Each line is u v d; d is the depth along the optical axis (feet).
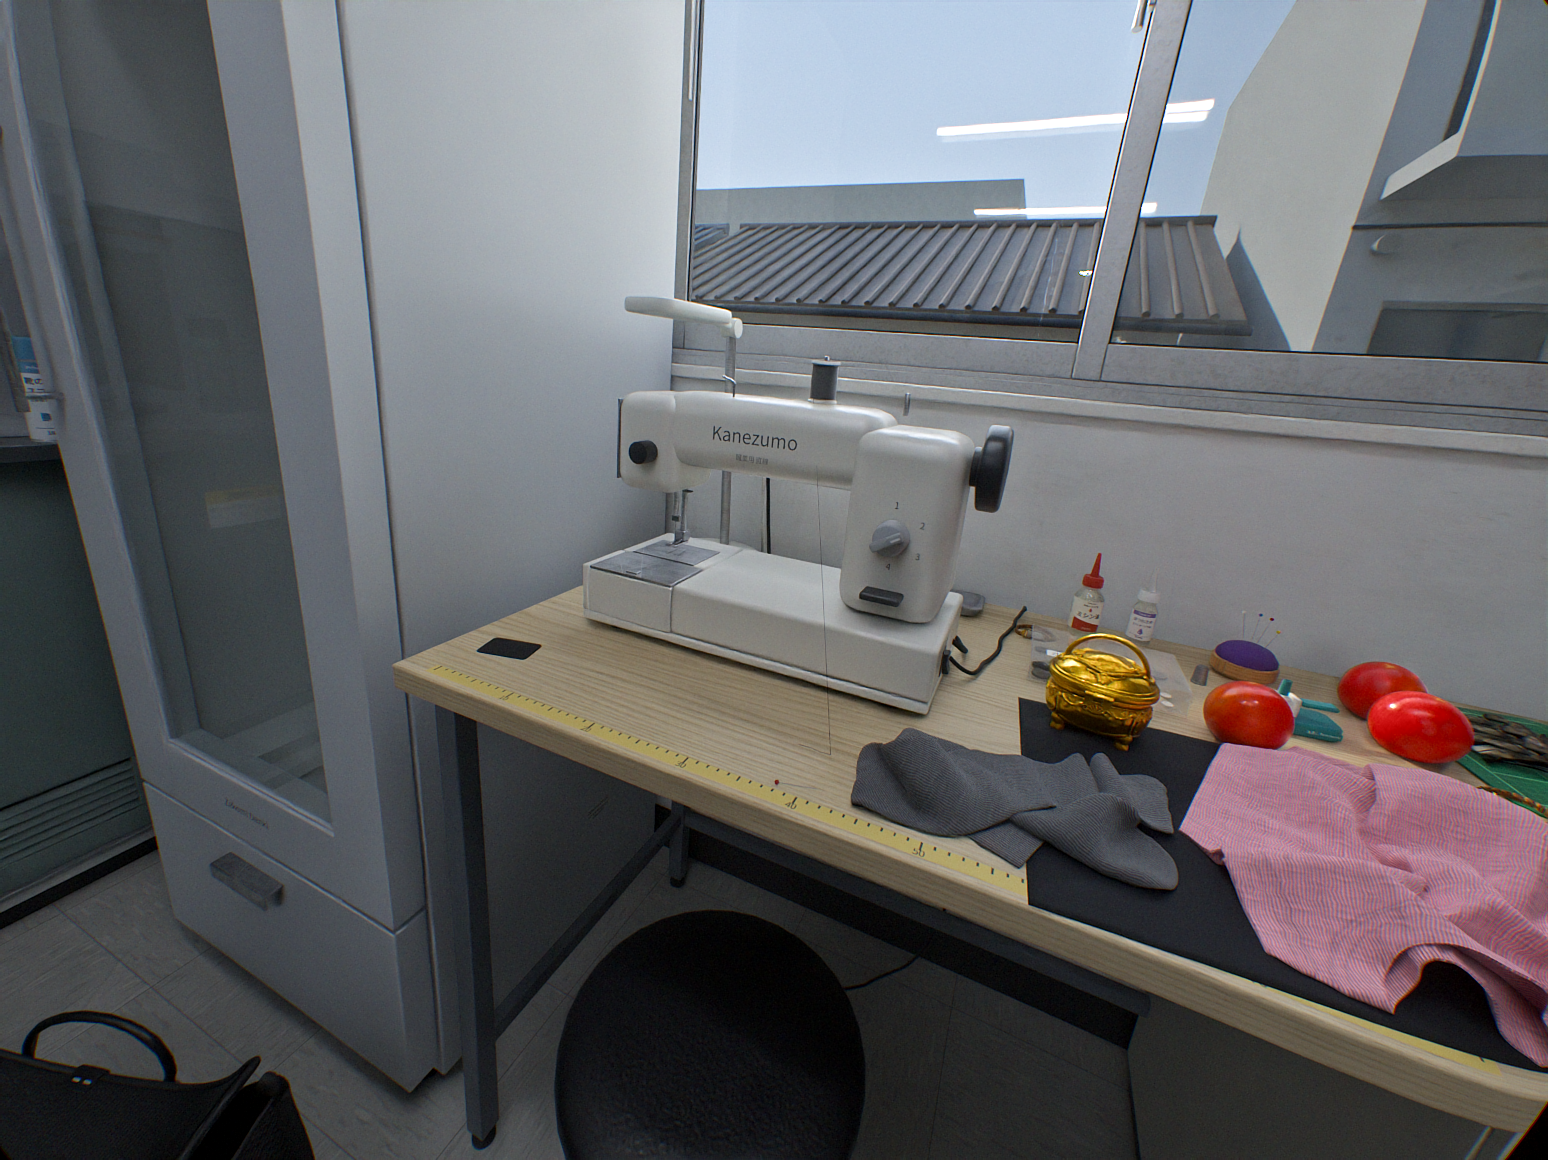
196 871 3.412
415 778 2.622
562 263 2.798
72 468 2.904
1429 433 2.463
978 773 1.725
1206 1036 2.526
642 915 4.195
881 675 2.089
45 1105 2.341
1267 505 2.757
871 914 4.136
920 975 3.933
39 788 3.756
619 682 2.169
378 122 1.984
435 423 2.371
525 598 2.995
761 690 2.195
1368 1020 1.184
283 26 1.731
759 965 2.285
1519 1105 1.067
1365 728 2.274
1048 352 3.132
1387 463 2.563
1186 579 2.952
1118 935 1.317
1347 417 2.622
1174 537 2.933
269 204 1.924
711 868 4.635
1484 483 2.462
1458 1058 1.127
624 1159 1.721
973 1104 3.264
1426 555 2.580
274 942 3.198
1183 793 1.805
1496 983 1.249
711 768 1.749
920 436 2.026
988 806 1.612
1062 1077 3.429
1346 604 2.724
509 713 1.953
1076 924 1.336
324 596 2.296
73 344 2.655
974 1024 3.663
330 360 1.991
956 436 2.118
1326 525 2.689
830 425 2.149
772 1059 1.980
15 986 3.470
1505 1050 1.143
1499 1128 1.089
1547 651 2.499
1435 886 1.410
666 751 1.808
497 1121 3.032
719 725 1.963
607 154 2.921
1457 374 2.474
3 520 3.418
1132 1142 3.170
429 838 2.731
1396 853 1.520
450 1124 3.009
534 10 2.423
